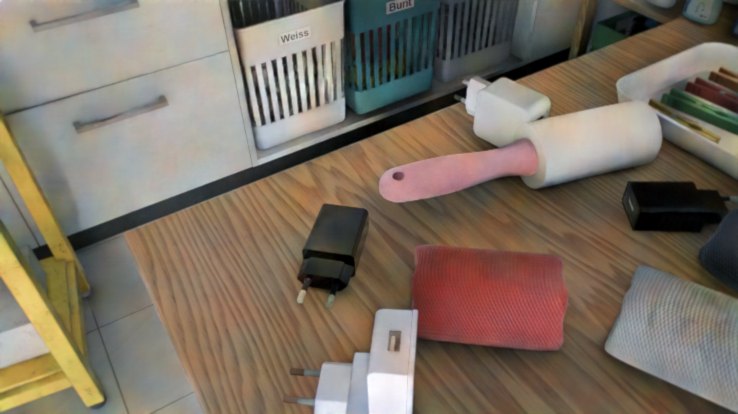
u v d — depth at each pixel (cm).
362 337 37.3
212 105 159.7
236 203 46.9
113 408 132.7
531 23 209.9
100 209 159.1
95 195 156.0
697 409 33.2
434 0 183.4
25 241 152.7
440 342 36.9
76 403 133.8
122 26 135.8
